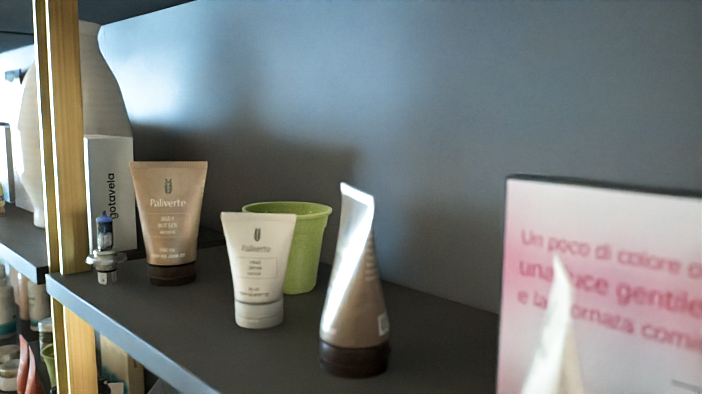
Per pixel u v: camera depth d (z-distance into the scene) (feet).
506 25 1.738
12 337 4.818
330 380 1.378
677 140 1.424
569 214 1.089
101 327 1.826
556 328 0.866
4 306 4.759
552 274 1.126
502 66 1.760
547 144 1.676
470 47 1.837
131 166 2.099
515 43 1.722
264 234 1.714
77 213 2.235
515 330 1.200
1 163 4.003
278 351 1.541
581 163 1.608
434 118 1.966
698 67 1.376
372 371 1.394
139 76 3.609
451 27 1.883
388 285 2.138
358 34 2.192
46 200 2.300
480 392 1.325
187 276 2.121
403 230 2.113
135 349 1.640
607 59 1.531
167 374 1.499
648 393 1.004
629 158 1.512
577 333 1.096
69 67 2.158
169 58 3.302
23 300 5.195
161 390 3.116
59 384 2.409
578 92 1.596
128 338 1.671
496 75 1.778
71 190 2.211
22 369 3.631
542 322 1.151
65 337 2.269
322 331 1.420
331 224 2.401
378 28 2.116
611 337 1.047
